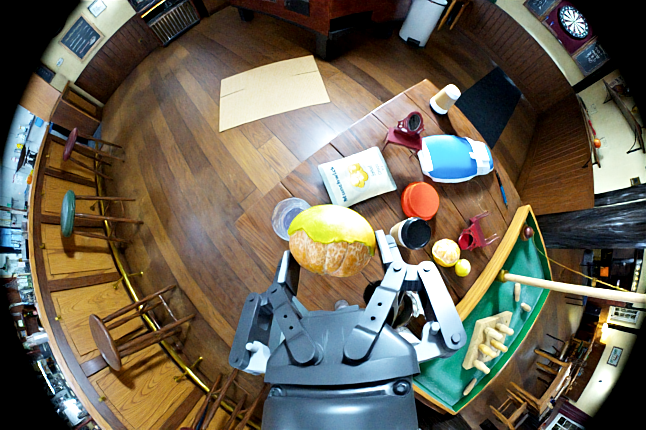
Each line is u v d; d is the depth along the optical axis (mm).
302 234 133
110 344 325
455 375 385
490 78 1346
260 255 423
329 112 1215
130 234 1102
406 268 109
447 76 1299
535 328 1111
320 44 1098
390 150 450
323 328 94
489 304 406
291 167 1175
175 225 1125
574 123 528
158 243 1109
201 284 1099
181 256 1109
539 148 1078
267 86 1220
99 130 1180
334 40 1058
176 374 807
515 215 441
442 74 1298
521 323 401
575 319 1115
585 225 315
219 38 1296
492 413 987
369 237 134
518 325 400
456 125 466
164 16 779
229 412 863
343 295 420
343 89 1236
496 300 407
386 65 1276
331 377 67
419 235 329
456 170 416
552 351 1066
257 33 1298
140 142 1171
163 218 1125
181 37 1322
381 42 1311
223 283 1106
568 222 453
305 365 77
